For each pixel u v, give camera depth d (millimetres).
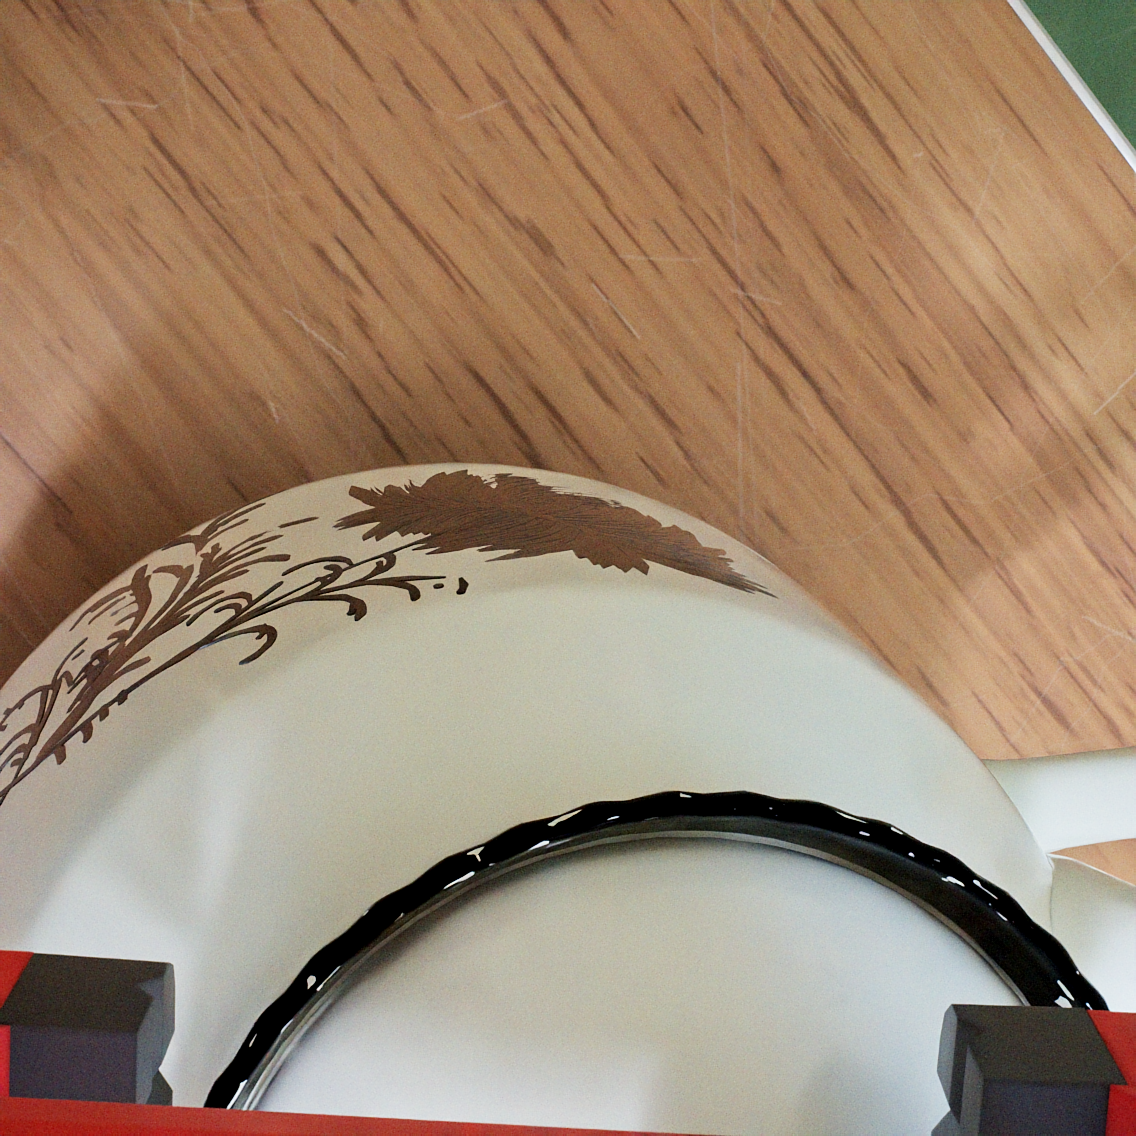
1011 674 337
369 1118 133
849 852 196
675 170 320
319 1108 185
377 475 267
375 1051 185
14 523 305
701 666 219
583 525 245
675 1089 183
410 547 237
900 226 328
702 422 324
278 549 247
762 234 323
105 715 232
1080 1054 172
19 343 303
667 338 322
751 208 323
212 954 204
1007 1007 180
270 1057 187
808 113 323
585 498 260
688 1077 184
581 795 203
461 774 207
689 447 323
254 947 202
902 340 329
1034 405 334
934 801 224
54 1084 167
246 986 200
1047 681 338
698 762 210
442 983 186
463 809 204
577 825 186
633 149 318
